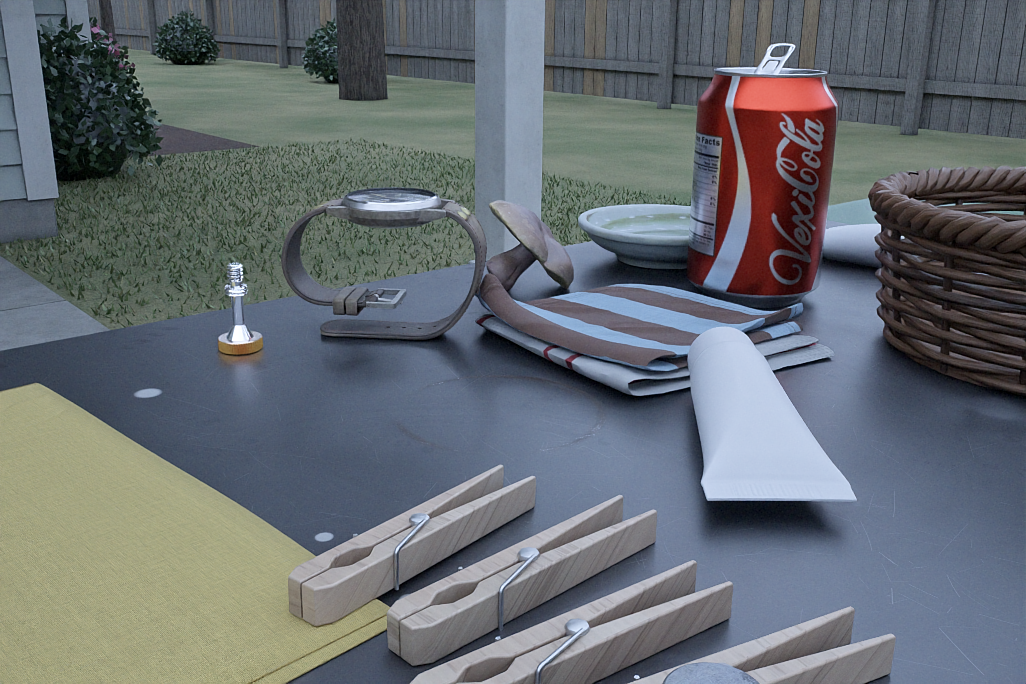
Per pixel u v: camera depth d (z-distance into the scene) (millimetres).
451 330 454
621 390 374
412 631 219
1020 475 318
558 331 405
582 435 344
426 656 222
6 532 273
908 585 256
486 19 2759
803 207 471
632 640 221
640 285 500
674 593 244
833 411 367
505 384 389
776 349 413
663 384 384
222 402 369
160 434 341
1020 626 239
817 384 393
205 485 300
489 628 234
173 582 250
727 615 240
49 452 321
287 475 312
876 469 321
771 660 215
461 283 531
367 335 440
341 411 362
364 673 220
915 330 414
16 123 3715
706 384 334
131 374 396
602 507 273
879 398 379
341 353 422
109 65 5228
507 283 511
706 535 279
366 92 9608
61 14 5487
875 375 403
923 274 401
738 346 348
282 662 221
